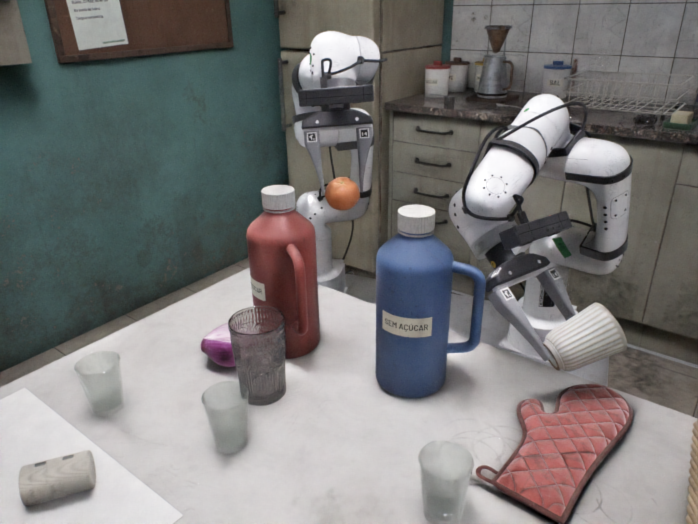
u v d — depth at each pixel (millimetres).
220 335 897
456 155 2340
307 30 2514
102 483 681
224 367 896
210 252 2854
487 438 741
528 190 2198
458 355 914
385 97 2494
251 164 2930
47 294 2223
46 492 638
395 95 2554
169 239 2630
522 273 805
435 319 762
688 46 2179
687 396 1950
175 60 2422
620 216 954
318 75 957
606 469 689
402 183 2559
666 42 2219
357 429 761
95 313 2415
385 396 823
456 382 850
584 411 745
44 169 2095
